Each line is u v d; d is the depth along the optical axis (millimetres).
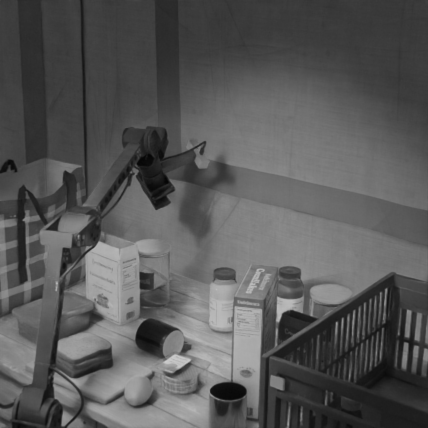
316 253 2399
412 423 1480
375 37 2124
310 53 2252
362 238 2294
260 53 2352
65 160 2990
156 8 2551
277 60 2322
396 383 2056
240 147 2465
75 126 2918
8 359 2166
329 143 2276
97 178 2905
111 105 2785
